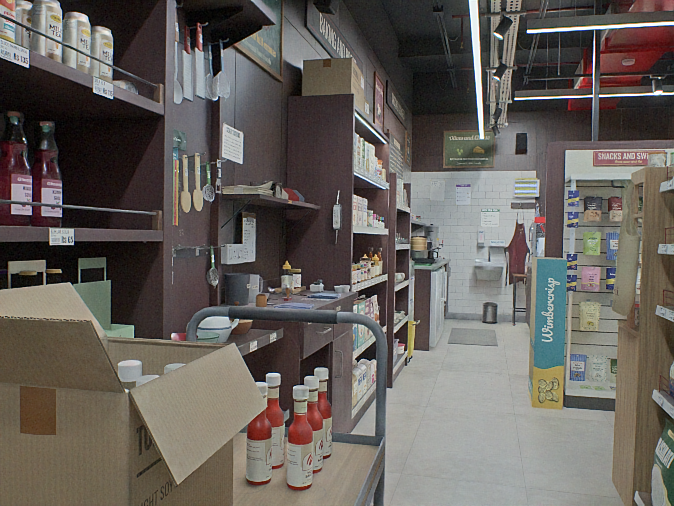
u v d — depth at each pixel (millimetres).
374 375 4103
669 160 4100
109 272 1394
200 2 2052
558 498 2571
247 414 820
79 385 617
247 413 822
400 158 7339
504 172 8204
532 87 8076
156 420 625
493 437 3374
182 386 705
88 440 620
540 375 3975
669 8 4091
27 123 1419
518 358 5675
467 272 8373
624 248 2455
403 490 2640
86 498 623
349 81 3298
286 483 1049
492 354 5859
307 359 2812
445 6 6047
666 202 2318
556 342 3943
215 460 840
